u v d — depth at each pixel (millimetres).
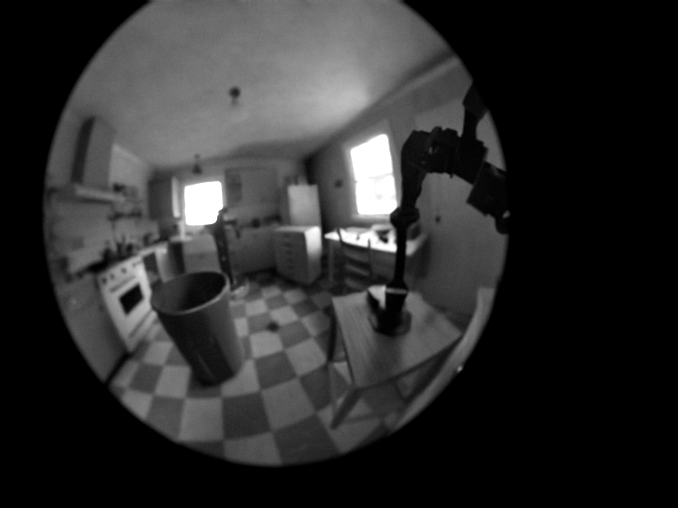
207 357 529
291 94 1271
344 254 1150
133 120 864
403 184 198
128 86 471
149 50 322
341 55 687
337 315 488
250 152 2828
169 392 324
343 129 2052
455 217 555
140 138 1215
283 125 1948
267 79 1020
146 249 1395
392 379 141
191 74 731
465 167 52
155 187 2159
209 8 243
